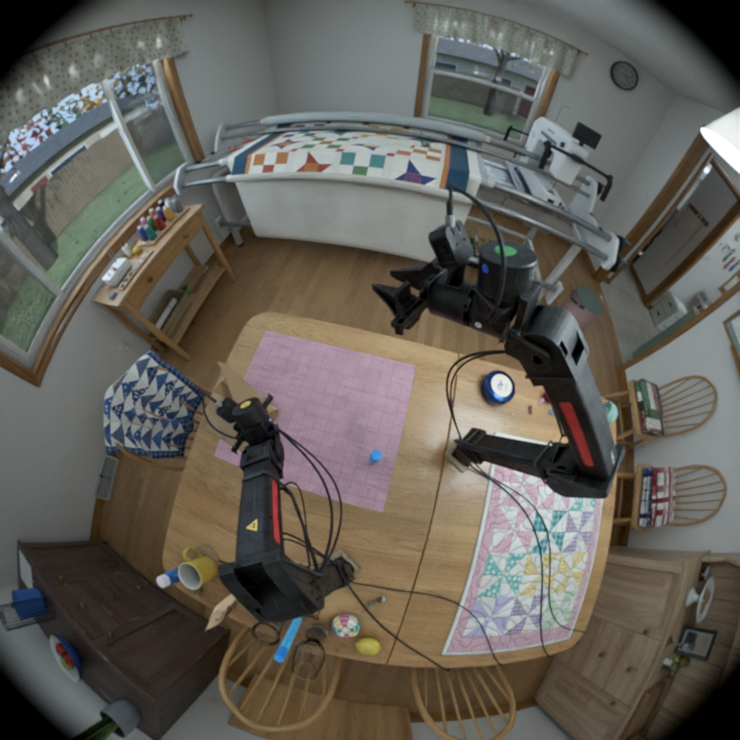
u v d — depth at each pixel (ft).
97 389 3.610
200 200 5.043
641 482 2.836
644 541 2.806
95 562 2.337
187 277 5.497
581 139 1.983
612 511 1.874
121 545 3.322
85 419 3.310
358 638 1.495
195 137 3.701
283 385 2.435
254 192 4.305
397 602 1.659
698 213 2.869
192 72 2.229
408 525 1.953
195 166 3.639
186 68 2.009
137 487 3.966
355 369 2.520
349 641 1.478
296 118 3.855
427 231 4.495
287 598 0.712
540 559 1.745
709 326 2.196
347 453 2.196
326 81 4.762
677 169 1.942
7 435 1.308
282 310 5.820
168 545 1.712
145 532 3.583
